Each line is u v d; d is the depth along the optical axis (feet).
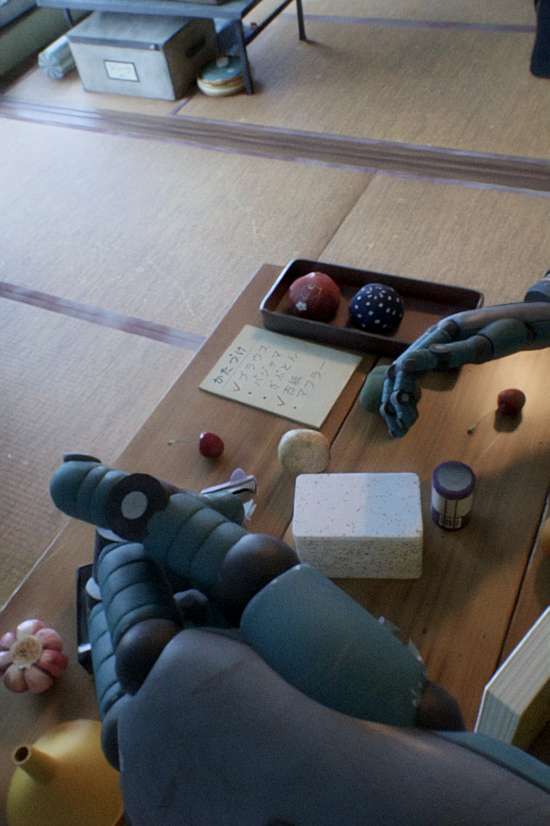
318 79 8.775
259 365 2.515
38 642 1.830
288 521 2.101
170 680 0.477
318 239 6.729
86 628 1.861
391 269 6.300
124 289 6.658
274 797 0.431
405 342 2.367
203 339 6.055
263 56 9.401
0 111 9.432
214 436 2.246
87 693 1.855
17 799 1.641
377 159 7.470
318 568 1.919
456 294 2.525
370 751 0.426
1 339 6.428
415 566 1.861
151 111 8.857
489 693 1.150
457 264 6.214
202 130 8.391
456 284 6.050
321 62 9.055
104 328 6.332
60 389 5.908
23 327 6.495
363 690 0.448
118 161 8.190
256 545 0.524
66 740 1.679
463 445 2.186
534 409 2.237
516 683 1.151
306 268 2.757
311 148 7.778
